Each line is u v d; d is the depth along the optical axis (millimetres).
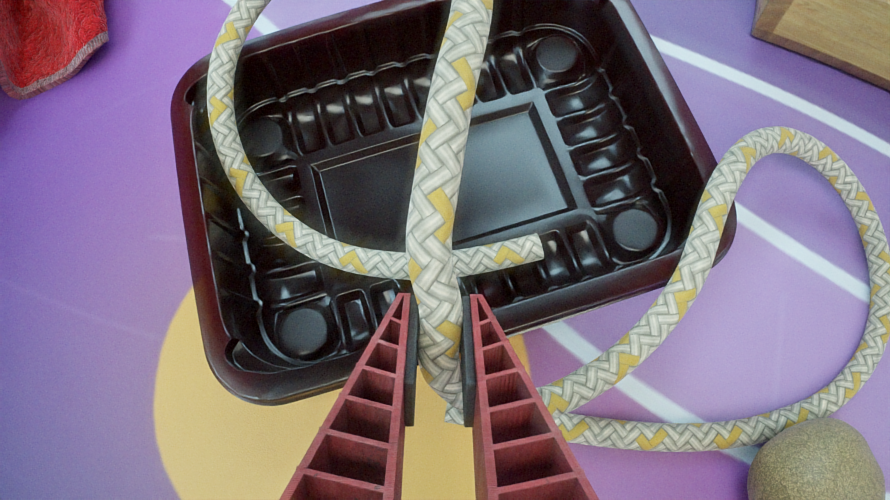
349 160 248
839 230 231
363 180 245
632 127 235
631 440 200
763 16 246
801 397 210
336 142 251
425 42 243
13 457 213
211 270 195
